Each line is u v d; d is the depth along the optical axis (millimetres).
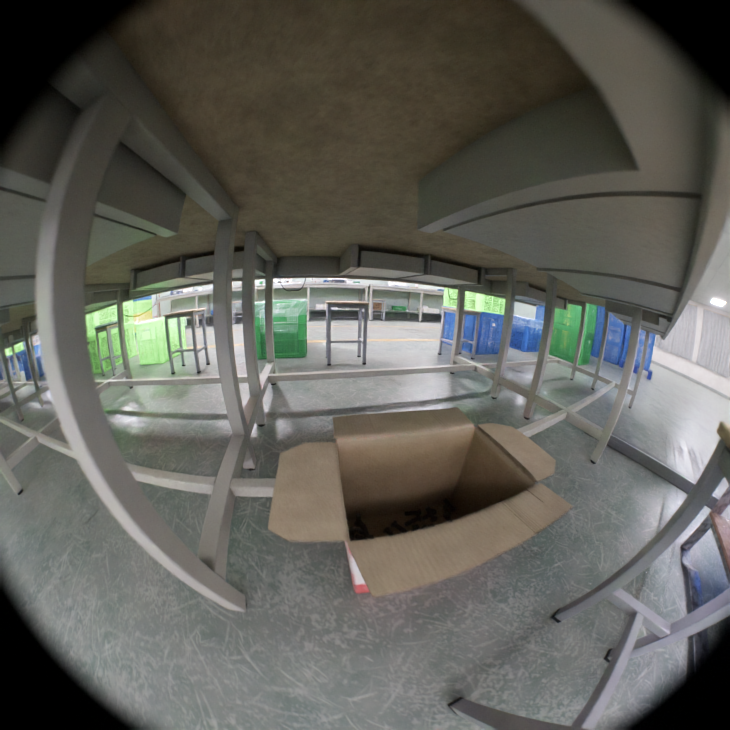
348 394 1152
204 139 105
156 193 117
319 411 959
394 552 169
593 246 188
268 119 119
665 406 790
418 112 130
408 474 434
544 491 223
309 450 335
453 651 116
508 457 331
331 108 123
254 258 620
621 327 2285
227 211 315
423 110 125
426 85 83
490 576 272
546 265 398
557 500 196
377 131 176
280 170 255
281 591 232
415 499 468
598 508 333
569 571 199
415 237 727
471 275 1122
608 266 224
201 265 695
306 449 337
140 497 89
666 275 99
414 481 446
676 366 2682
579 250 230
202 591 110
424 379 1427
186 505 345
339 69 61
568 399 1139
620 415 839
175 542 110
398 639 158
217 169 189
